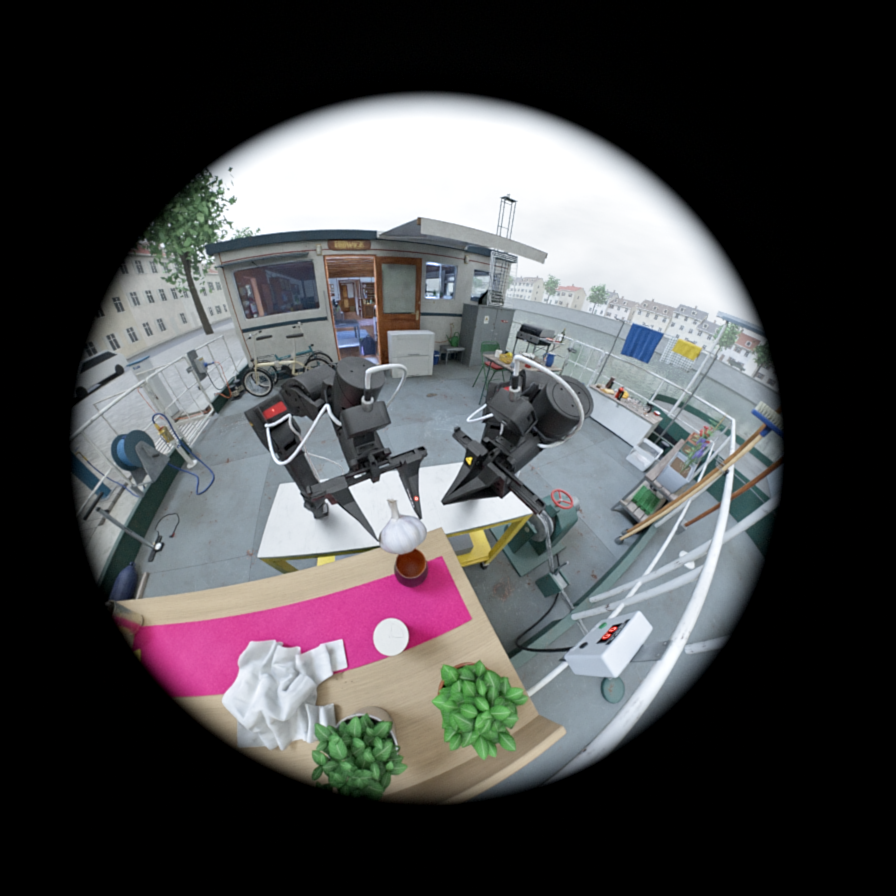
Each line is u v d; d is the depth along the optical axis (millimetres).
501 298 3695
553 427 220
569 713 581
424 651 339
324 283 2715
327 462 1860
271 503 1467
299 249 2254
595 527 1434
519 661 686
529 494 228
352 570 460
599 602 1004
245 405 2652
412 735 221
